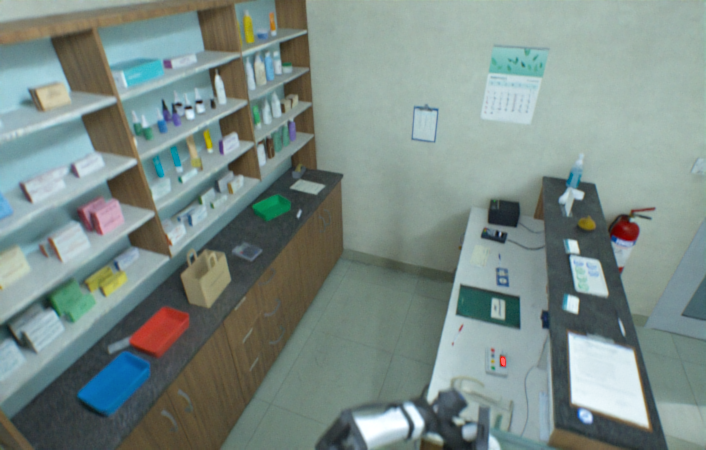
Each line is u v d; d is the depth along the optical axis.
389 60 2.553
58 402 1.521
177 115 1.793
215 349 1.901
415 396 2.448
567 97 2.306
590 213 2.190
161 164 1.845
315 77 2.792
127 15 1.370
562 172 2.532
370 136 2.875
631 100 2.204
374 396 2.449
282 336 2.604
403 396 2.448
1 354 1.245
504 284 2.170
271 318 2.405
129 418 1.466
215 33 1.990
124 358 1.644
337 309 3.051
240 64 2.030
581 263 1.827
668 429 2.266
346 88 2.753
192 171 1.904
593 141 2.377
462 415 1.534
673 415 2.334
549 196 2.346
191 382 1.770
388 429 0.923
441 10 2.305
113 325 1.831
